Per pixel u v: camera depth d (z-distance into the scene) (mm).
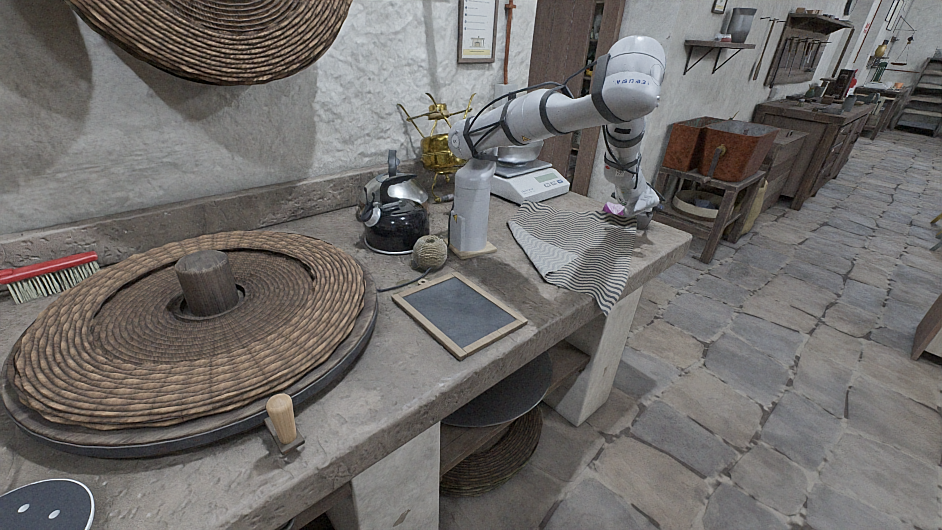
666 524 1282
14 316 788
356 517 834
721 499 1359
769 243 3153
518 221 1296
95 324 695
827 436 1598
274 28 849
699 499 1358
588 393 1501
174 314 723
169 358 630
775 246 3111
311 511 718
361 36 1187
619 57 607
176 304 743
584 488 1376
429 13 1296
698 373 1879
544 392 1245
